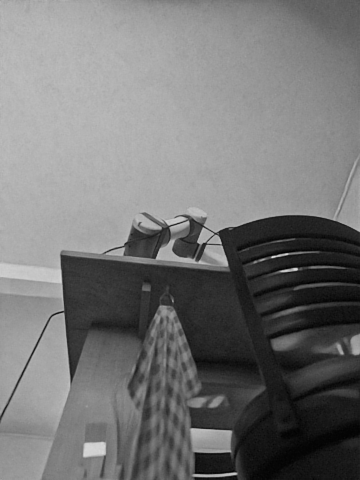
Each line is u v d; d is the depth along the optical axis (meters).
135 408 0.598
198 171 2.115
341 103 1.902
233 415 0.974
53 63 1.802
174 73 1.831
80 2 1.659
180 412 0.461
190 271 0.711
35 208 2.242
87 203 2.225
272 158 2.070
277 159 2.073
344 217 2.159
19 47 1.760
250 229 0.696
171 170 2.112
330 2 1.653
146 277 0.719
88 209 2.247
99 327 0.777
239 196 2.198
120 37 1.741
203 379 0.802
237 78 1.842
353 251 0.621
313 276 0.543
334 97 1.886
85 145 2.032
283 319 0.484
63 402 3.320
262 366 0.440
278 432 0.365
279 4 1.662
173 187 2.169
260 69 1.817
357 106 1.909
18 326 2.790
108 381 0.644
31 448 3.517
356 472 0.333
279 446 0.391
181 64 1.808
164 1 1.659
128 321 0.783
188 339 0.812
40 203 2.224
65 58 1.790
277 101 1.901
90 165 2.095
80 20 1.700
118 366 0.681
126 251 0.875
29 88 1.866
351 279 0.538
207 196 2.199
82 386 0.626
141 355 0.542
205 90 1.875
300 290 0.521
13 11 1.676
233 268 0.620
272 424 0.416
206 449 3.741
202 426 1.002
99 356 0.698
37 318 2.742
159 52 1.778
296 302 0.503
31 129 1.981
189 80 1.849
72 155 2.062
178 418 0.455
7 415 3.453
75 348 0.830
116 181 2.148
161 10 1.679
